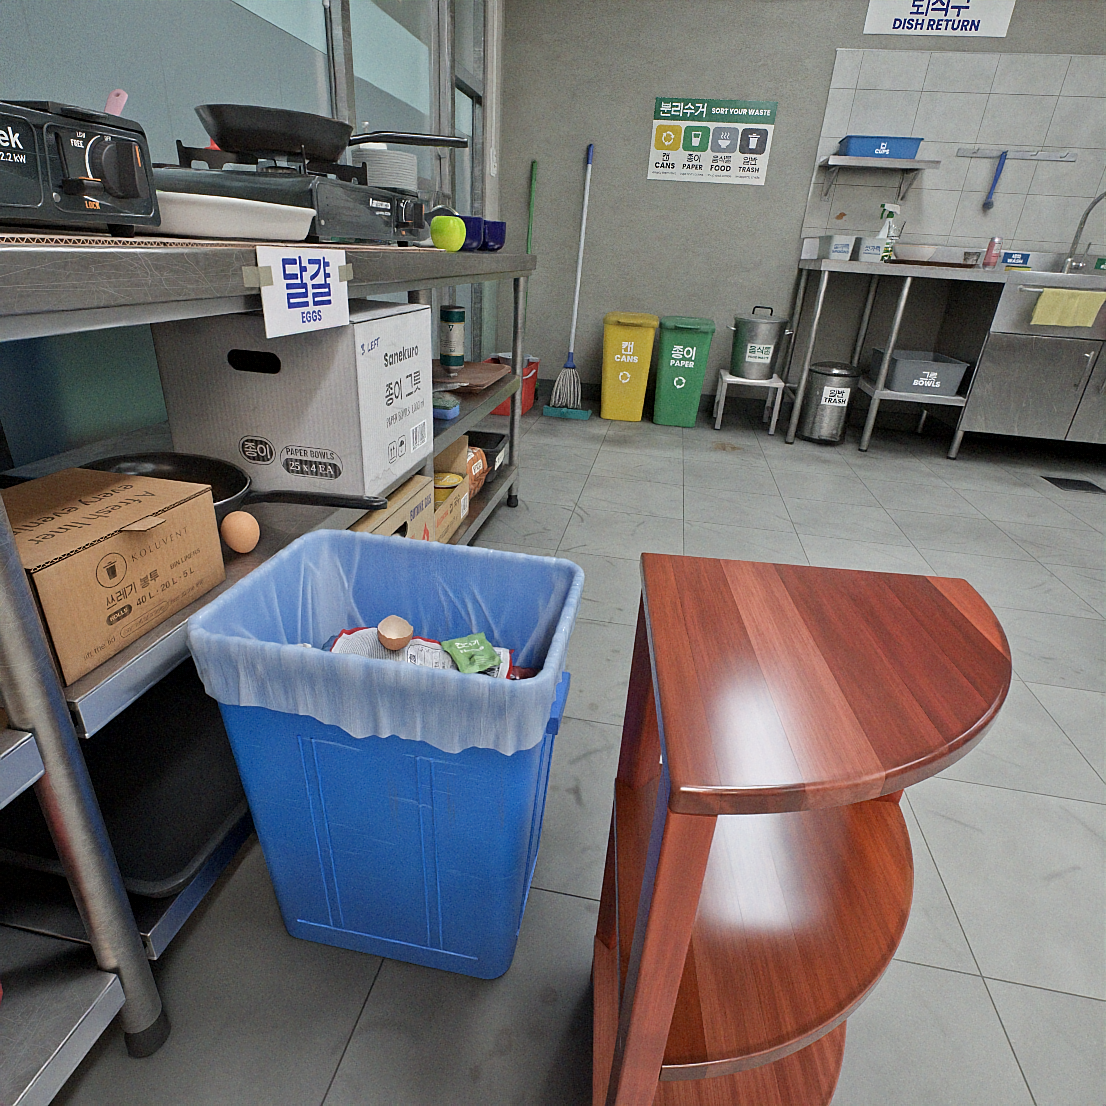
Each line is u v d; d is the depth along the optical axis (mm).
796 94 3371
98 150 540
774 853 628
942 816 1155
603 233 3788
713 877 599
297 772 724
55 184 516
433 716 640
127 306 563
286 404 998
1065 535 2479
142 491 716
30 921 721
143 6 3718
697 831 359
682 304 3870
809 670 456
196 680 1101
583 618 1700
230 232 703
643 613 614
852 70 3286
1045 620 1847
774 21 3267
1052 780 1256
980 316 3207
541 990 842
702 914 565
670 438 3434
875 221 3529
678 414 3653
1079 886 1038
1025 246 3460
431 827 727
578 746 1260
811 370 3467
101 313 538
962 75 3221
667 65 3414
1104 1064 803
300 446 1023
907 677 456
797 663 463
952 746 394
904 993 867
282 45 3678
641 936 414
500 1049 777
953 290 3559
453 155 3013
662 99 3475
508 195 3792
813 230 3596
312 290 819
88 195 532
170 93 3880
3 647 514
